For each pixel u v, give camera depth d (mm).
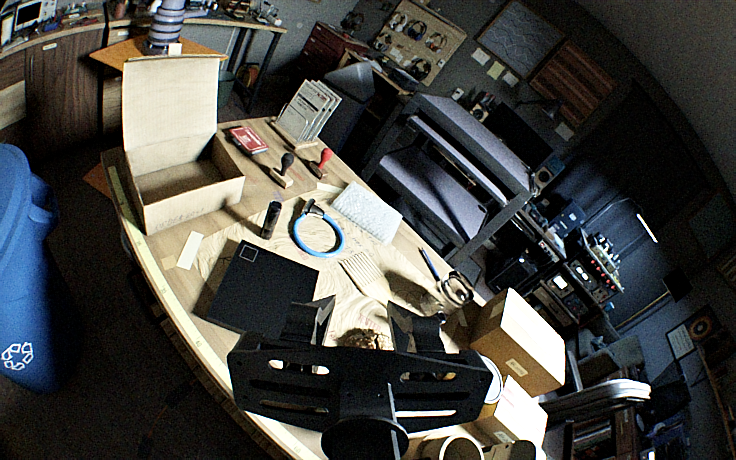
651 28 1107
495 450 405
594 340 2141
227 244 415
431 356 158
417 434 409
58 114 491
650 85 1693
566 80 1985
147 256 303
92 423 384
